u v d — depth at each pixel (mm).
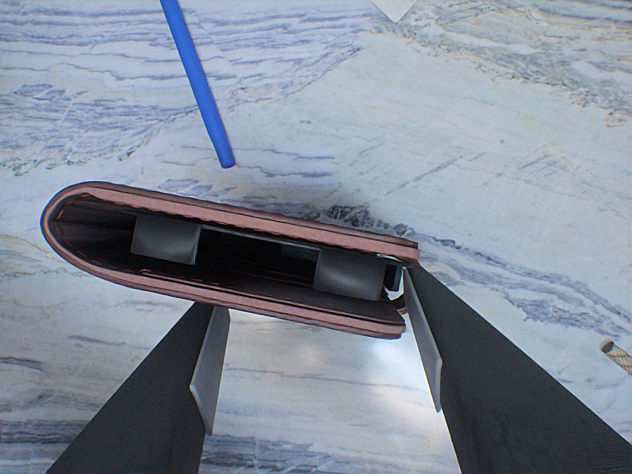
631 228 248
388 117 255
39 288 265
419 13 254
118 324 263
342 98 256
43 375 265
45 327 265
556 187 250
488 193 252
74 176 264
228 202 259
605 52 248
